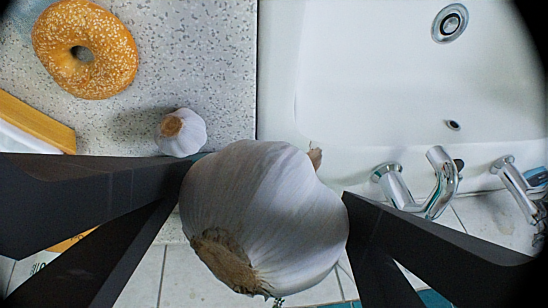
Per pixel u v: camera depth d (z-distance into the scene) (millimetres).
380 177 364
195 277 352
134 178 52
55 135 240
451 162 250
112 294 51
